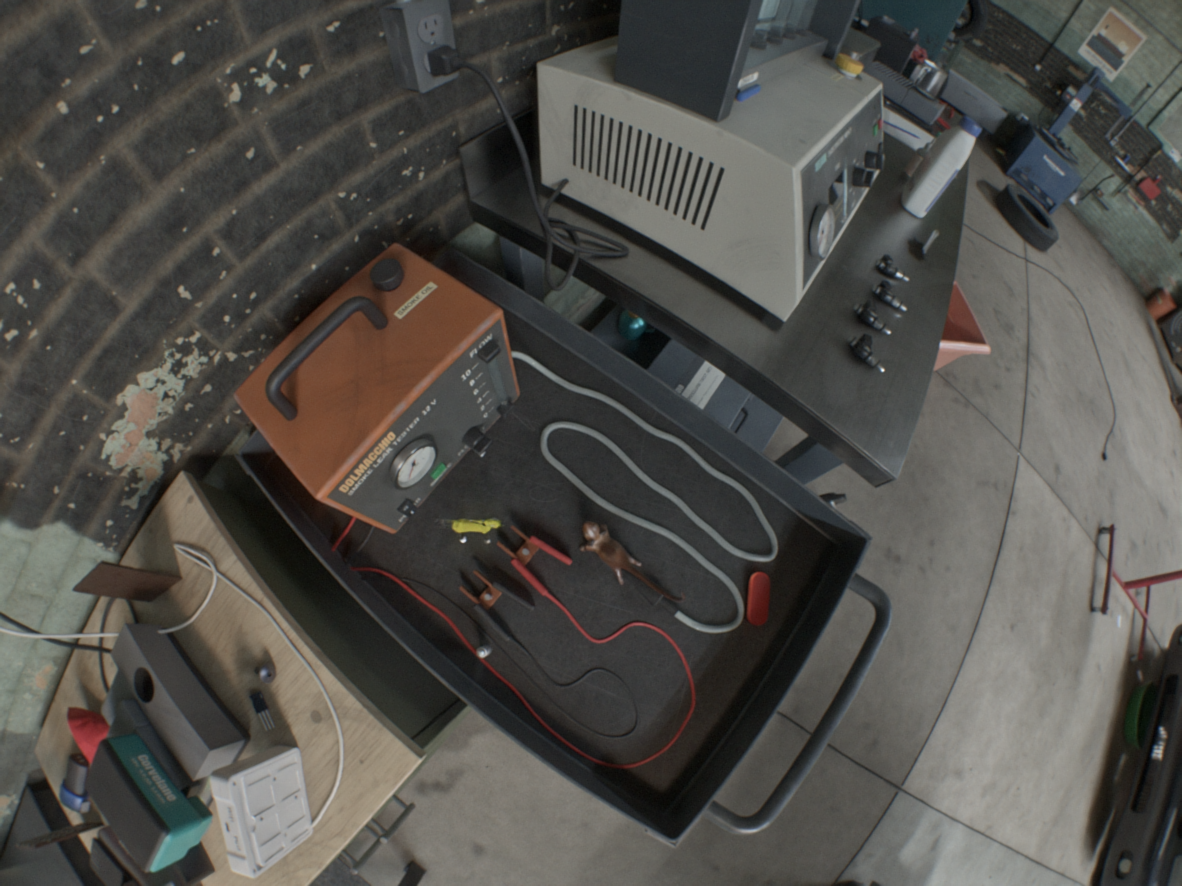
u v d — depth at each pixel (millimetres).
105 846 176
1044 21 1426
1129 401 1764
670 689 447
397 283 378
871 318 508
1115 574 1205
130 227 225
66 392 237
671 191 441
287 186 349
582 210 557
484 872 925
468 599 471
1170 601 1229
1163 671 874
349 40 277
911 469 1435
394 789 313
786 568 500
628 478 530
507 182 575
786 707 1141
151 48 133
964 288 1845
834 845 964
